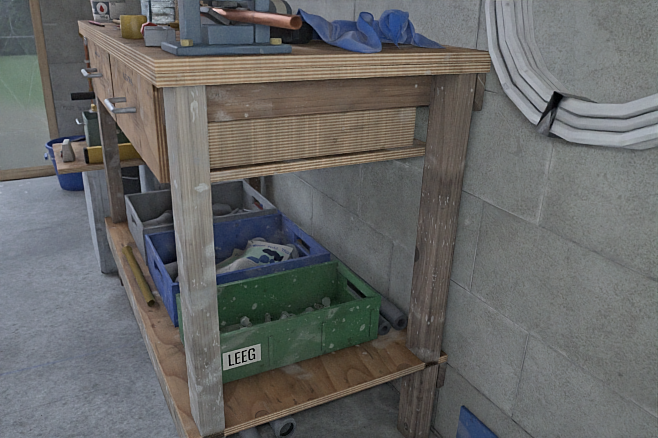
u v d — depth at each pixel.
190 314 0.852
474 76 0.947
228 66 0.735
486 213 1.022
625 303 0.789
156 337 1.217
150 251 1.396
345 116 0.969
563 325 0.899
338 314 1.139
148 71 0.734
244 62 0.743
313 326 1.122
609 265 0.804
